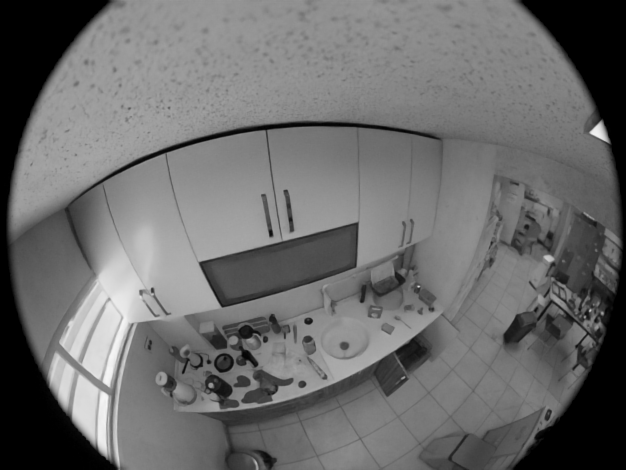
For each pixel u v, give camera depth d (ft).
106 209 1.352
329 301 4.316
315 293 4.751
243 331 3.658
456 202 3.514
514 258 8.668
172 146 1.703
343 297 5.308
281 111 1.472
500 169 2.150
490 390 2.460
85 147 0.328
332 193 2.765
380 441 2.558
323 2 0.180
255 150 2.083
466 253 3.462
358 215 3.134
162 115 0.679
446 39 0.223
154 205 1.757
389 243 3.793
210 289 2.567
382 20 0.234
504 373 2.666
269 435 3.022
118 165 1.149
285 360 3.598
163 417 1.263
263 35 0.313
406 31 0.260
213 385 2.357
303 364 3.511
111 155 0.749
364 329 4.434
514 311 4.985
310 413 3.902
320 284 4.681
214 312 3.751
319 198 2.714
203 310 2.653
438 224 4.223
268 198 2.412
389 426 3.012
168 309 2.347
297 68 0.614
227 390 2.562
